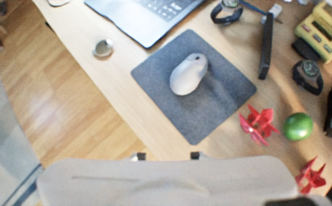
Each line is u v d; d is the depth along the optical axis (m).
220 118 0.446
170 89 0.489
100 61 0.556
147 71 0.516
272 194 0.128
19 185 1.258
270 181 0.144
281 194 0.127
